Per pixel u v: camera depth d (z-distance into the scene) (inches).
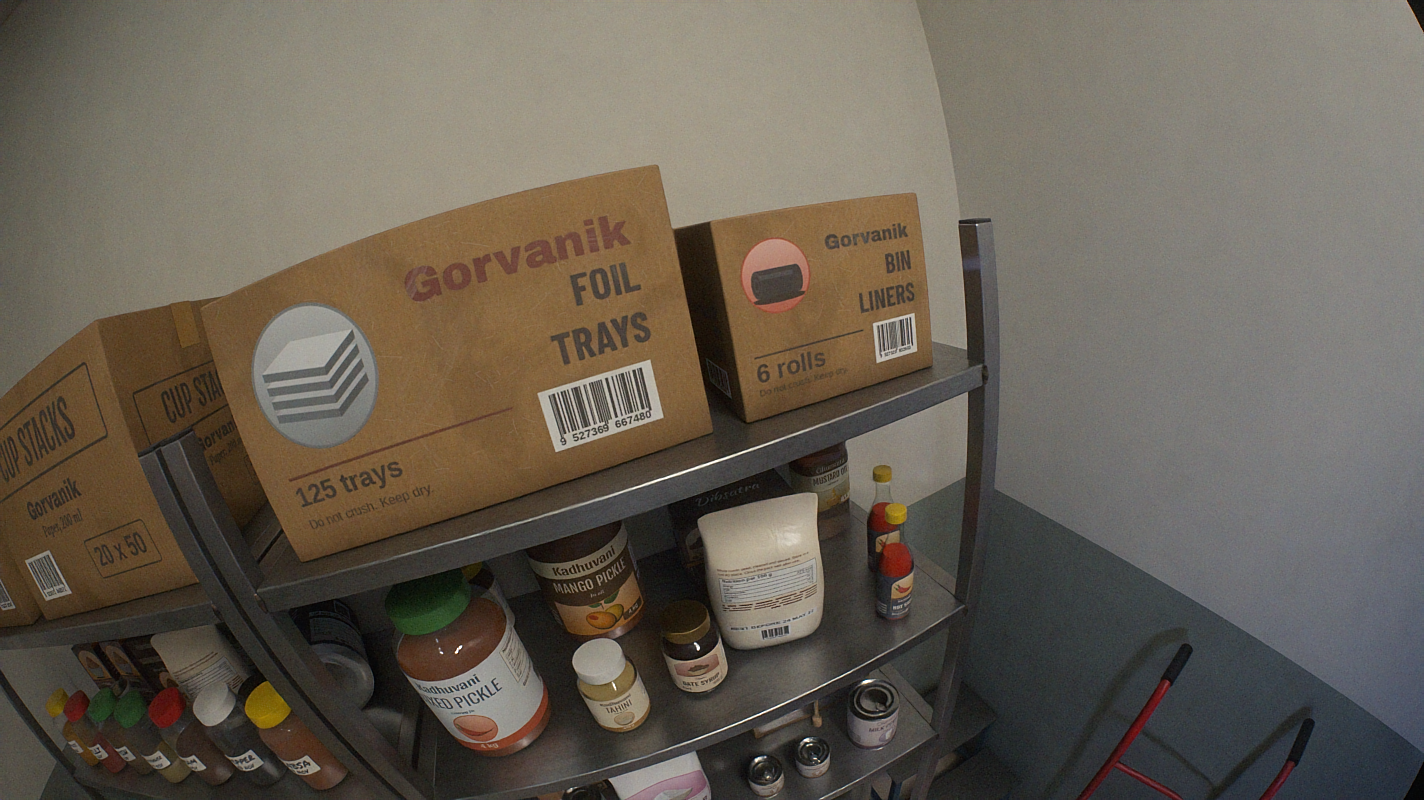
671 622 23.30
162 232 20.21
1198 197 17.67
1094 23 19.02
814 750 29.70
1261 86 10.15
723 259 17.40
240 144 21.15
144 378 12.78
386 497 15.37
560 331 16.32
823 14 30.76
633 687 21.65
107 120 14.92
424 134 25.66
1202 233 18.24
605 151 29.51
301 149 23.03
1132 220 23.18
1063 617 36.42
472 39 24.71
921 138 36.02
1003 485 42.78
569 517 16.02
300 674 14.11
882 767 28.57
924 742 29.48
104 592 11.09
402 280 14.04
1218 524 20.23
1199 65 13.56
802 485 33.31
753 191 33.13
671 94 29.64
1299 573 13.02
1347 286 8.81
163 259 20.75
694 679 23.17
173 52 16.14
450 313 14.87
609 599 28.06
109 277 18.78
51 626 8.57
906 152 35.92
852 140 34.27
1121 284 25.68
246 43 18.84
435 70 24.60
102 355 10.08
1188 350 21.49
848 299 19.07
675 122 30.27
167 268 21.06
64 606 9.63
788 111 32.25
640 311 17.13
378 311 13.97
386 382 14.58
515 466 16.85
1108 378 28.79
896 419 19.21
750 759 32.14
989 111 31.38
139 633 11.00
